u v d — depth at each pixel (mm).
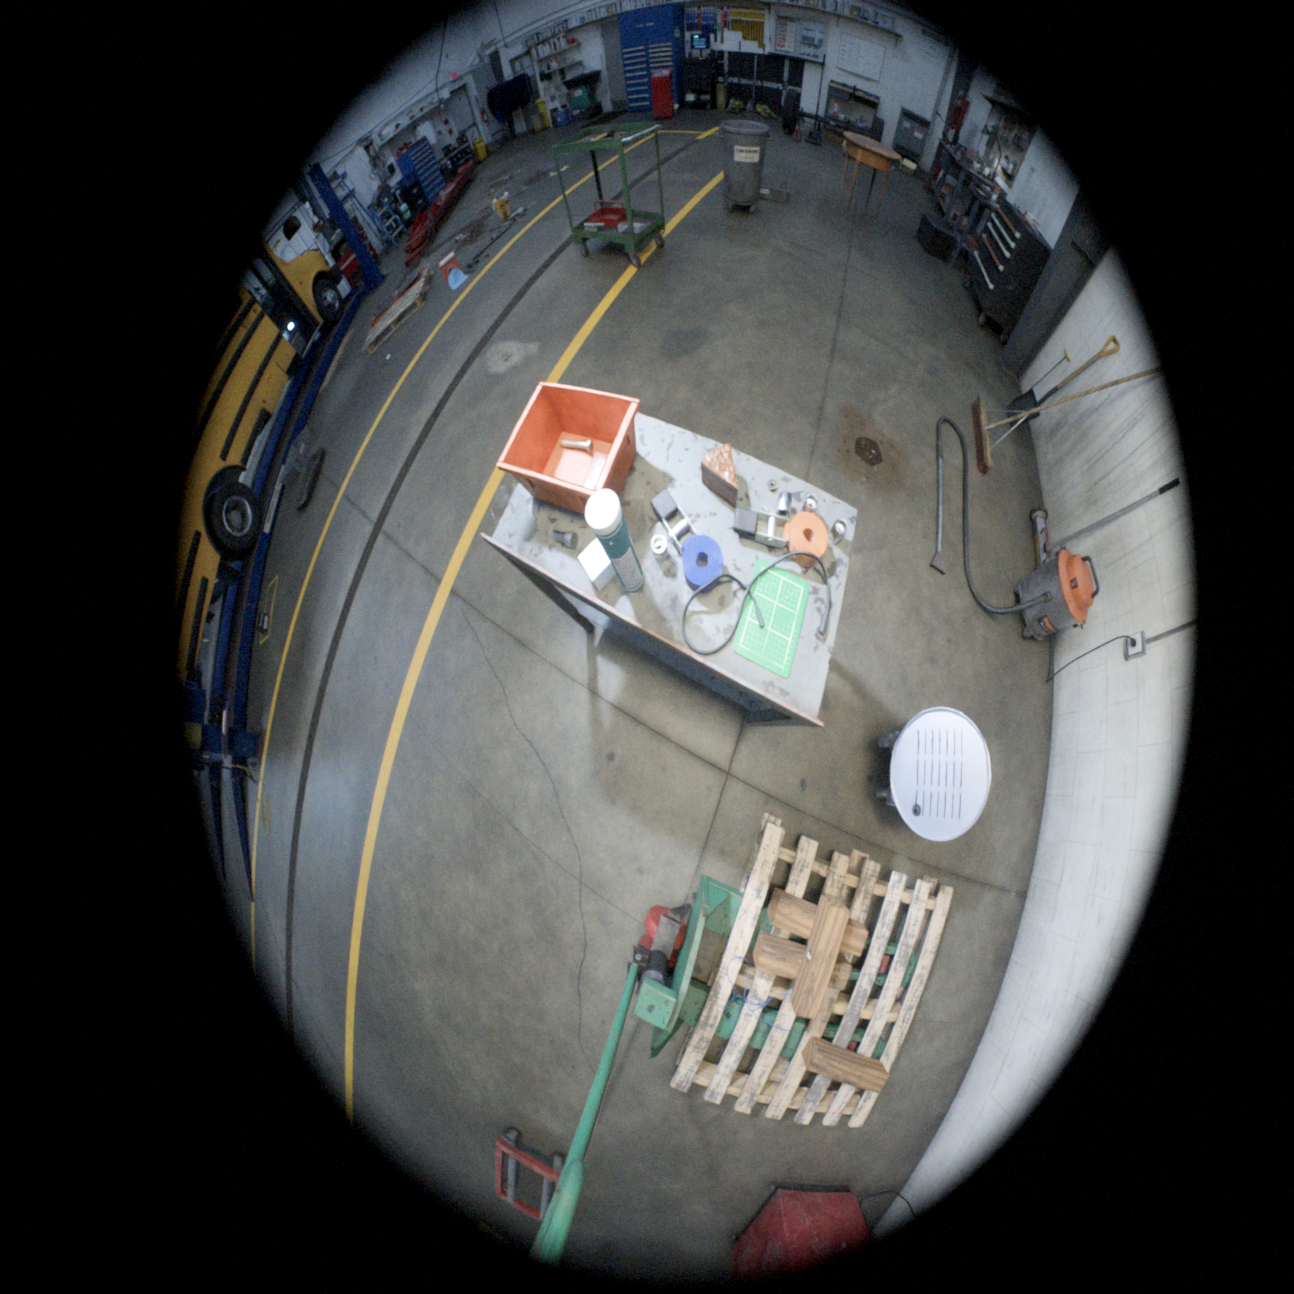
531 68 3886
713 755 1277
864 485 1548
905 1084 772
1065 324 1108
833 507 688
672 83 3579
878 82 2690
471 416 1867
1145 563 582
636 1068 937
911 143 3145
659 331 1919
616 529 460
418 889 1146
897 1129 682
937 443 1584
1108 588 846
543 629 1449
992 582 1374
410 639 1483
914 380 1749
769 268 2098
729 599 648
